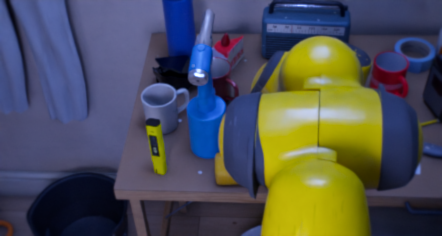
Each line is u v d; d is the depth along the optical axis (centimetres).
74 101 184.8
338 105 62.8
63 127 202.5
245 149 62.5
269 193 58.4
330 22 149.0
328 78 68.8
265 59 159.7
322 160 58.8
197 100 127.4
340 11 149.5
